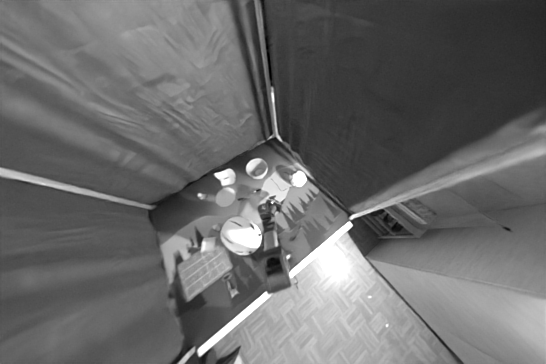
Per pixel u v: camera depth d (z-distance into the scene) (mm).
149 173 807
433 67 277
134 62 479
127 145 656
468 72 250
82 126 529
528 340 521
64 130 502
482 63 234
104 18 392
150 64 506
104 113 530
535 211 632
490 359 749
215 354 1176
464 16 222
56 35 375
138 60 481
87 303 477
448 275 666
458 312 740
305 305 1271
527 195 671
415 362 1069
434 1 238
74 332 430
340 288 1305
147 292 665
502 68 224
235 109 830
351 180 708
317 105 600
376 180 567
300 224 866
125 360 477
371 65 365
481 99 256
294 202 932
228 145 1011
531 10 184
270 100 890
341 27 370
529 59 203
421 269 802
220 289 750
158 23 453
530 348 532
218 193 1008
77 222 583
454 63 254
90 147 573
